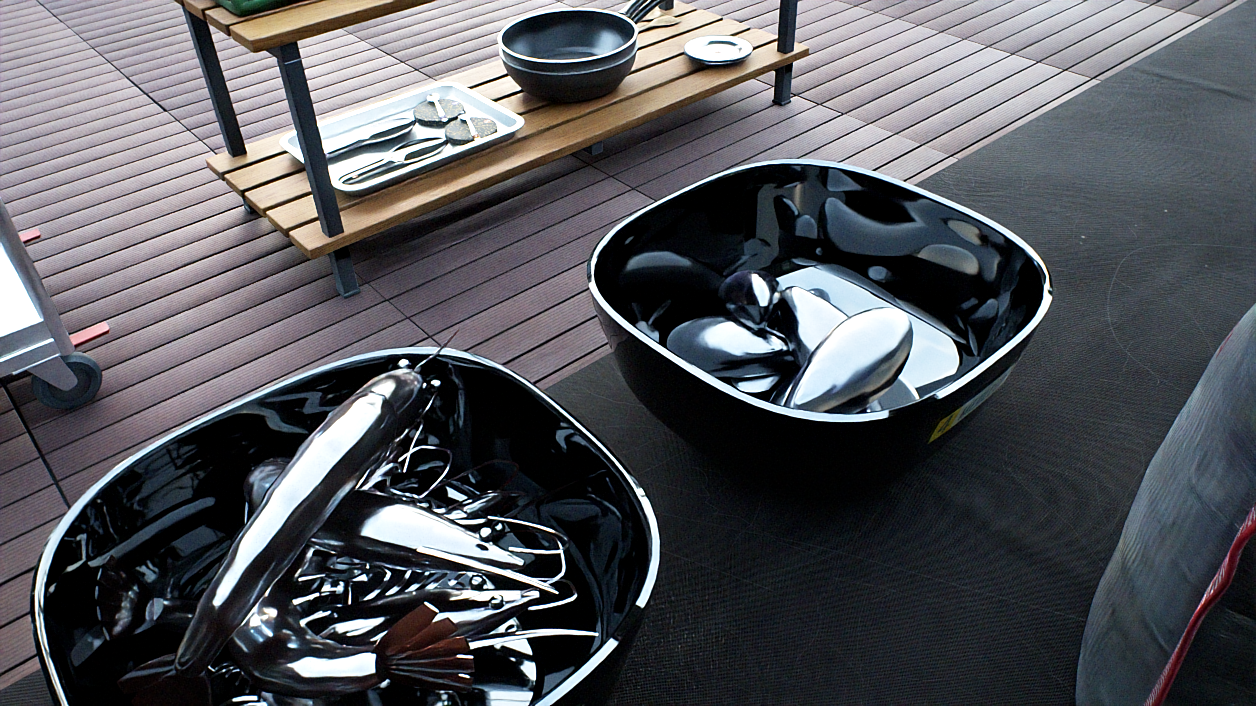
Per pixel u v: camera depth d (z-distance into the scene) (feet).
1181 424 0.803
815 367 1.132
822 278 1.420
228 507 1.021
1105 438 1.242
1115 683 0.876
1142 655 0.835
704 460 1.235
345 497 0.792
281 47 4.885
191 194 6.932
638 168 7.014
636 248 1.280
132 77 8.665
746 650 1.015
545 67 6.617
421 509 0.788
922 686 0.976
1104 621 0.900
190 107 8.123
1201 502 0.740
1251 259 1.545
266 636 0.736
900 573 1.086
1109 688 0.886
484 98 6.792
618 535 0.926
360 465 0.769
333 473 0.745
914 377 1.308
